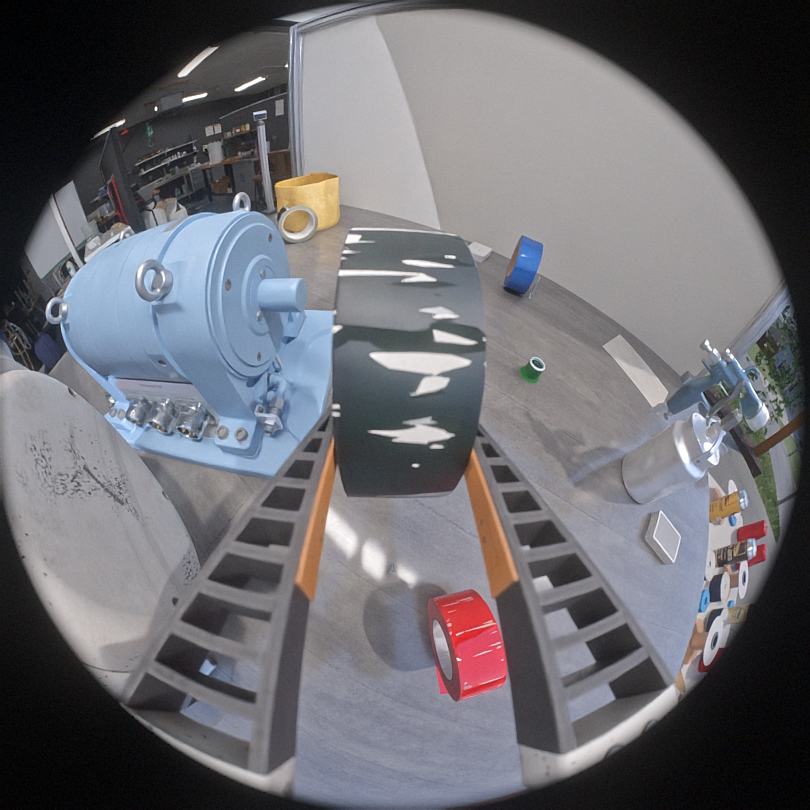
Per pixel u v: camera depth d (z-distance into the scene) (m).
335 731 0.129
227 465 0.261
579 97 0.200
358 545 0.254
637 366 0.475
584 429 0.359
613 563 0.247
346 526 0.263
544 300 0.546
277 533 0.055
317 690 0.159
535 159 0.393
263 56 1.064
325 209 0.593
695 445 0.190
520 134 0.359
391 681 0.174
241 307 0.190
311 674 0.169
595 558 0.253
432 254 0.071
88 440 0.072
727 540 0.336
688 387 0.198
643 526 0.275
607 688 0.141
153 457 0.265
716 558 0.301
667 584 0.217
